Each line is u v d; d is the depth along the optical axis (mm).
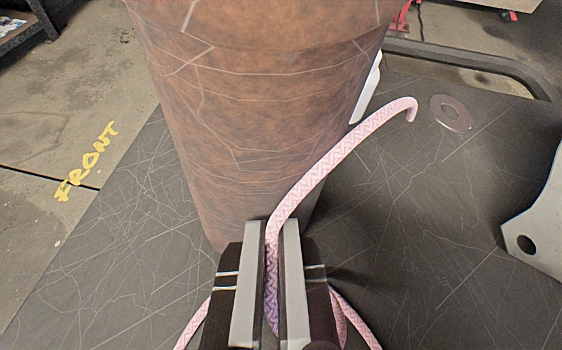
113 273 137
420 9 1896
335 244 157
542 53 1642
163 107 75
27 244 717
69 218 769
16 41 1127
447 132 224
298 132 65
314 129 66
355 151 203
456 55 336
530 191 193
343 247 156
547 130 237
